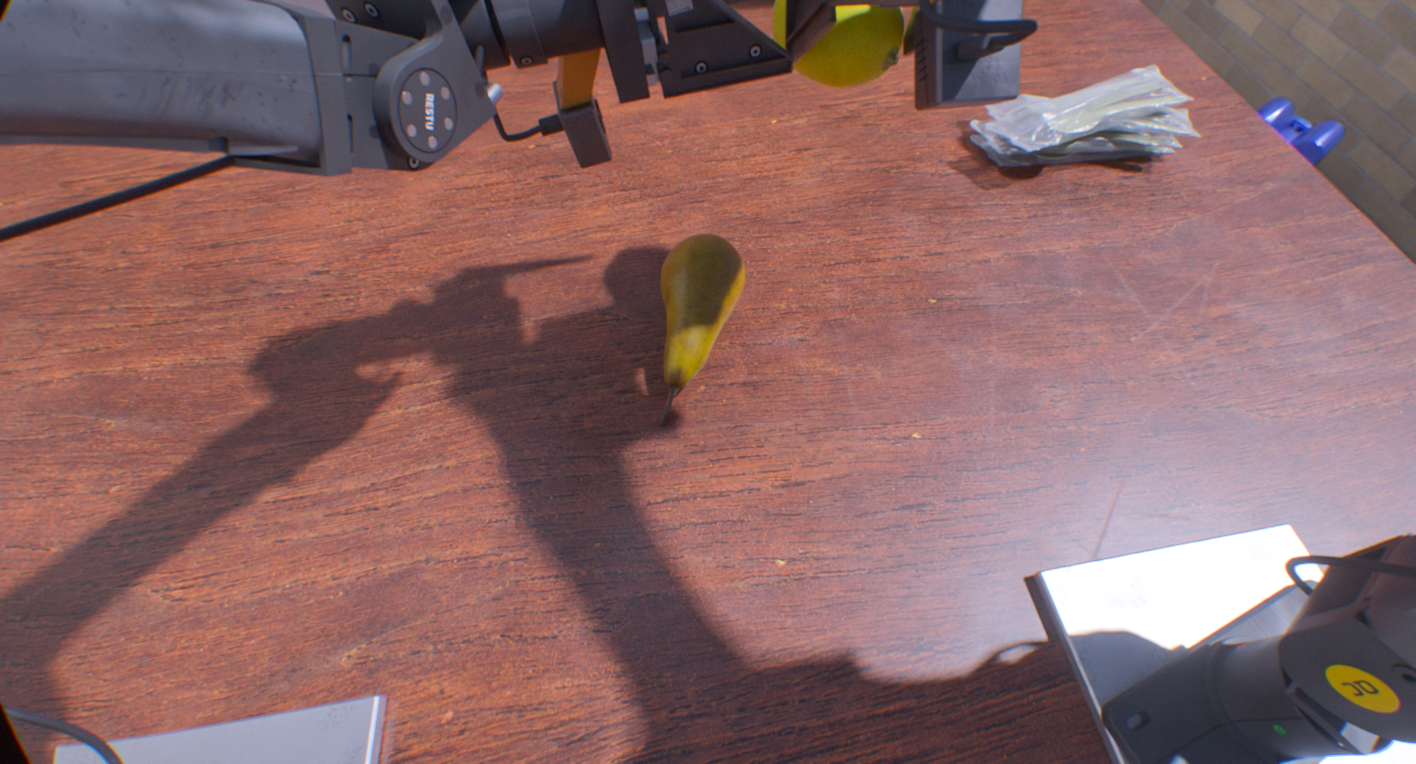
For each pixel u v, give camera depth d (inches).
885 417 19.23
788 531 17.16
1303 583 12.31
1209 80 29.89
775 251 23.17
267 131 8.83
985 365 20.37
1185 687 14.28
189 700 14.62
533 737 14.31
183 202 24.31
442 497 17.59
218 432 18.65
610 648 15.41
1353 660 10.51
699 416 19.18
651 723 14.50
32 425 18.68
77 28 6.53
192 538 16.82
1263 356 20.69
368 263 22.61
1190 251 23.41
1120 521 17.41
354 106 10.00
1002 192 25.17
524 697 14.77
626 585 16.28
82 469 17.90
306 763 13.57
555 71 29.74
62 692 14.61
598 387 19.73
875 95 28.89
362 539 16.87
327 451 18.34
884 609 16.02
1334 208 24.84
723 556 16.75
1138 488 17.98
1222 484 18.07
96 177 25.09
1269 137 27.41
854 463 18.34
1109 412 19.41
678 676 15.07
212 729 13.90
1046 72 30.14
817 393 19.70
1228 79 88.68
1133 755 13.54
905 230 23.87
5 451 18.17
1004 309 21.72
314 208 24.21
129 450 18.27
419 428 18.82
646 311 21.49
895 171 25.83
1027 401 19.61
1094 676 14.74
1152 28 32.57
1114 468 18.33
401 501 17.50
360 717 14.08
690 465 18.25
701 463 18.29
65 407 19.05
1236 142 27.19
